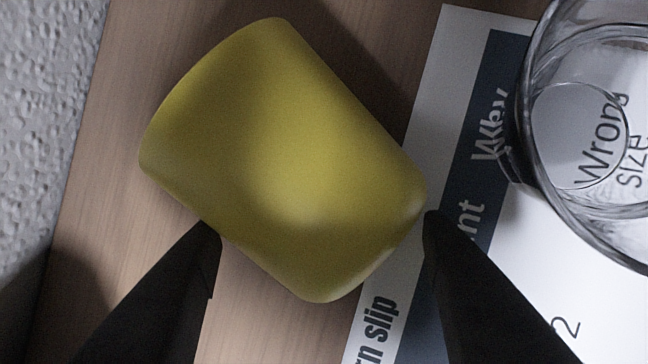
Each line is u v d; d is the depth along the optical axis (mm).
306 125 143
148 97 230
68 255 239
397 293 204
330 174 142
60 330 240
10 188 210
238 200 145
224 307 222
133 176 231
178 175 150
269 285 217
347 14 209
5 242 215
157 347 127
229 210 149
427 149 201
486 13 197
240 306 220
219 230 161
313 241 143
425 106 202
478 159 197
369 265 146
